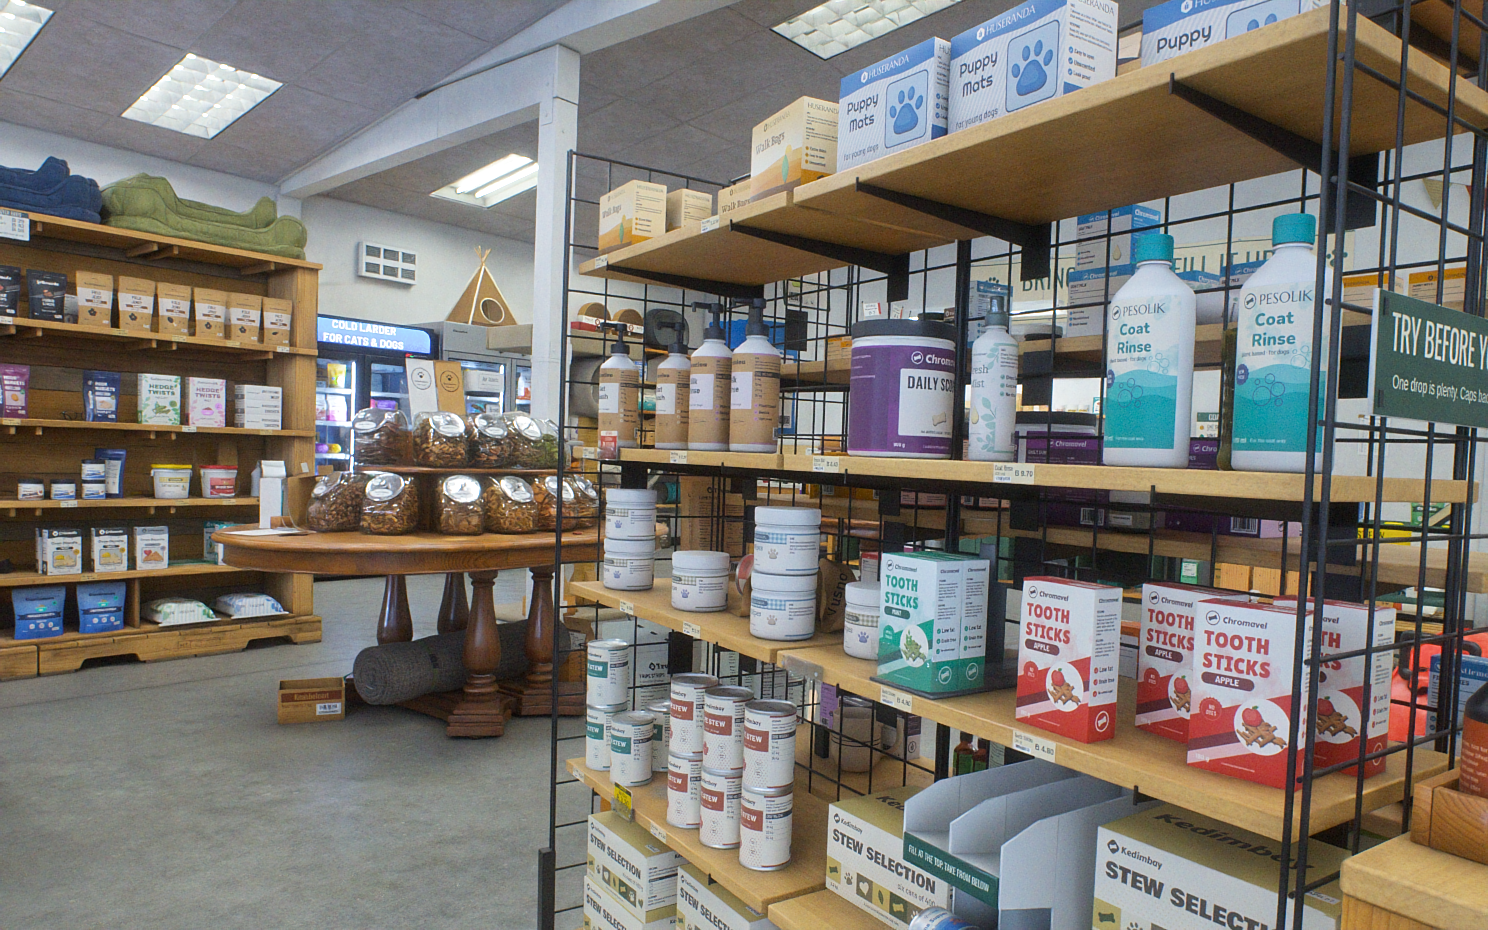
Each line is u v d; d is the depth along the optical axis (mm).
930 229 1303
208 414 4929
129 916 2238
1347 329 954
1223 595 840
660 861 1615
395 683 3656
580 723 3991
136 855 2561
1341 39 680
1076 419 1477
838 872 1270
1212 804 737
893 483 1145
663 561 9971
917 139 1060
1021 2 5888
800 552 1279
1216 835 913
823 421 1652
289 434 5206
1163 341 808
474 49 5998
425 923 2267
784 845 1345
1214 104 799
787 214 1251
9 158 6518
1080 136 908
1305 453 726
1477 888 593
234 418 5129
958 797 1075
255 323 5079
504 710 3905
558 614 1762
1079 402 9010
